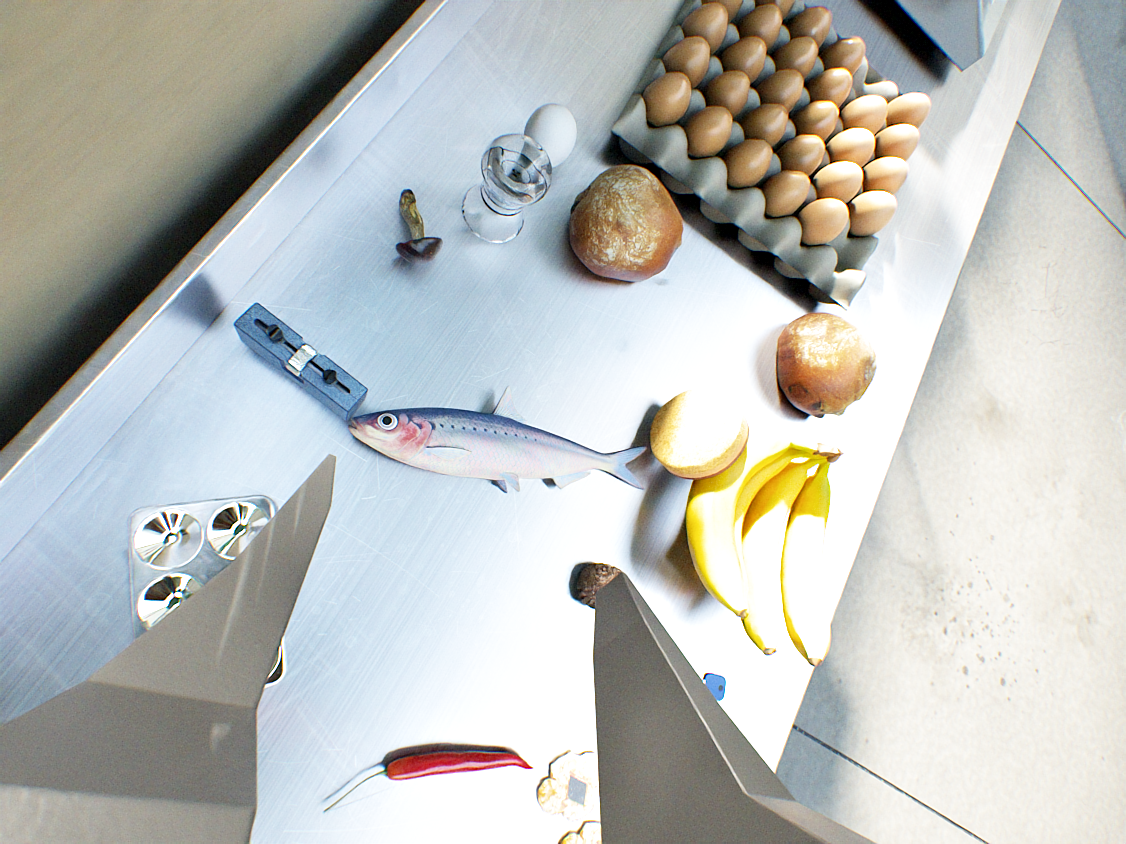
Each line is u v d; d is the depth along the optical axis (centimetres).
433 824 42.7
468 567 46.2
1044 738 189.1
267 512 40.8
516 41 54.6
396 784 42.2
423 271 48.3
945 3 71.3
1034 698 190.0
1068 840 186.5
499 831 44.2
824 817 11.4
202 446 40.8
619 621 14.6
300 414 43.4
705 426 49.4
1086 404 222.7
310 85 44.1
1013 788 181.1
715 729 12.1
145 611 37.6
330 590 42.5
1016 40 84.7
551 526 49.2
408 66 44.8
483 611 46.2
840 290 62.2
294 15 36.6
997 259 215.6
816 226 58.6
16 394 35.6
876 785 162.7
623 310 54.6
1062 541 206.3
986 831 174.7
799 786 153.8
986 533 192.9
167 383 40.6
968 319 204.9
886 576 174.7
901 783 165.9
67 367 38.7
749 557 51.6
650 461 53.4
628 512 51.9
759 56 57.2
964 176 76.0
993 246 215.8
